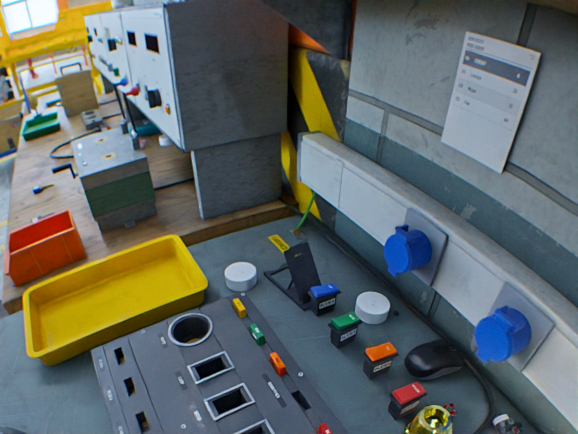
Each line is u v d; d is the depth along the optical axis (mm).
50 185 937
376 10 418
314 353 588
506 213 424
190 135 642
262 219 854
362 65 500
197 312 570
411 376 569
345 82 552
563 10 228
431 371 546
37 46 6681
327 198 680
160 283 672
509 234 435
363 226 624
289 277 696
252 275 658
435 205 503
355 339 609
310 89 637
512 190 401
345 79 548
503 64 321
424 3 355
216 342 535
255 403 477
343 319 567
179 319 559
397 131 514
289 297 660
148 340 533
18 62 9972
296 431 455
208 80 577
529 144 353
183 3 452
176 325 554
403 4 379
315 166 662
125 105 657
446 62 383
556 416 477
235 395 494
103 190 715
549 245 391
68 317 616
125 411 461
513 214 416
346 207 638
